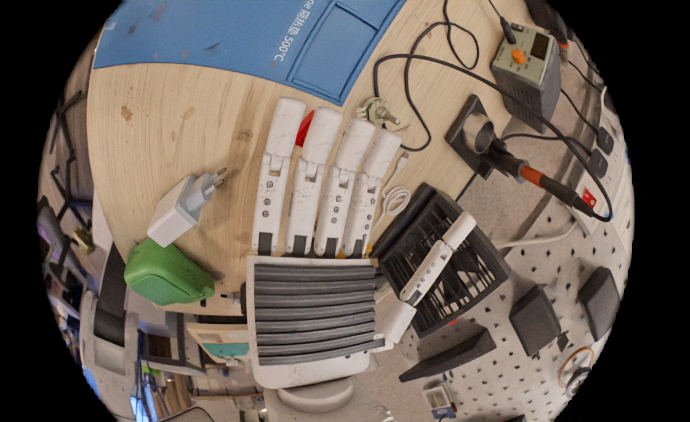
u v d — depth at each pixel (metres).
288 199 0.198
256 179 0.168
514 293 0.207
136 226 0.132
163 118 0.091
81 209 0.387
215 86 0.097
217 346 0.609
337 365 0.090
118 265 0.278
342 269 0.105
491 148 0.232
